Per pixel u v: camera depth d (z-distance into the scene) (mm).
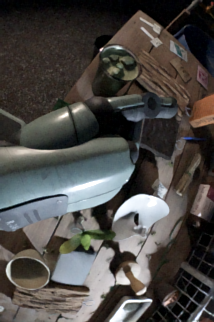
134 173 405
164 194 437
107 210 377
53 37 1123
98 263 365
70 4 1164
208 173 515
